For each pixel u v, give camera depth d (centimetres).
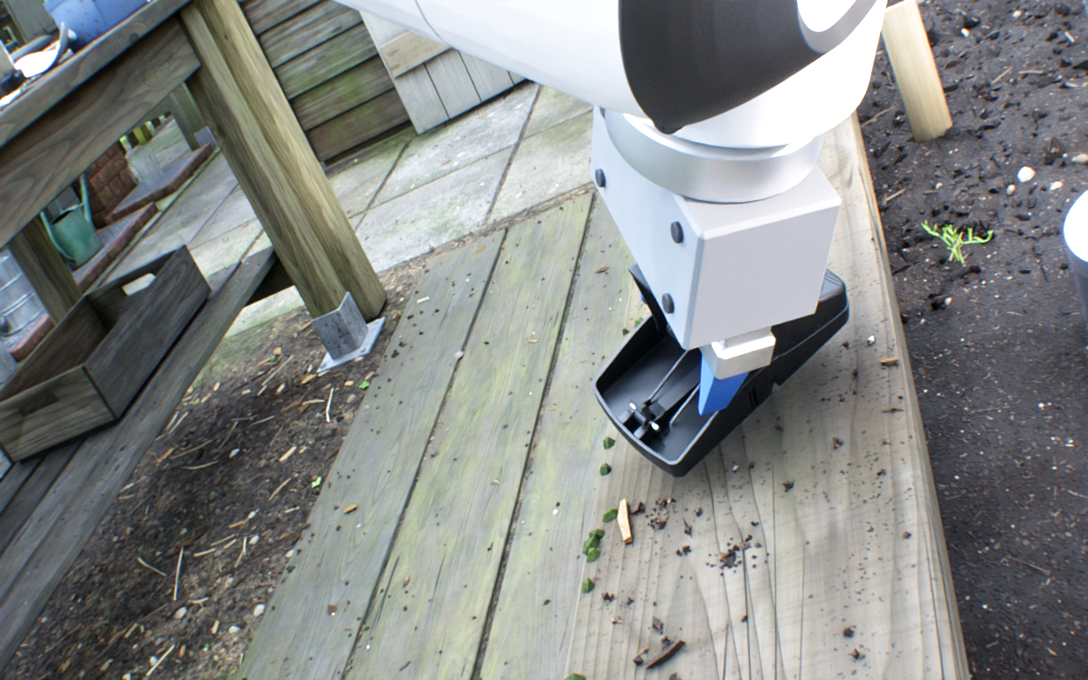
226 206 435.4
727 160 32.1
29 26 547.8
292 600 180.5
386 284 278.2
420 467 196.8
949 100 75.6
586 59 19.3
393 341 246.4
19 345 401.1
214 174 500.1
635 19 18.0
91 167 526.5
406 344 241.5
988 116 71.0
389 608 165.9
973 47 80.0
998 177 64.5
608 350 197.0
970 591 41.6
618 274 219.4
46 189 174.5
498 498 175.6
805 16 19.7
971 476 46.4
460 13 20.2
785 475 40.4
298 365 263.0
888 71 84.8
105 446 197.6
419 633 157.4
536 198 275.3
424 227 298.5
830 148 60.2
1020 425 47.4
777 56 19.7
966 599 41.4
